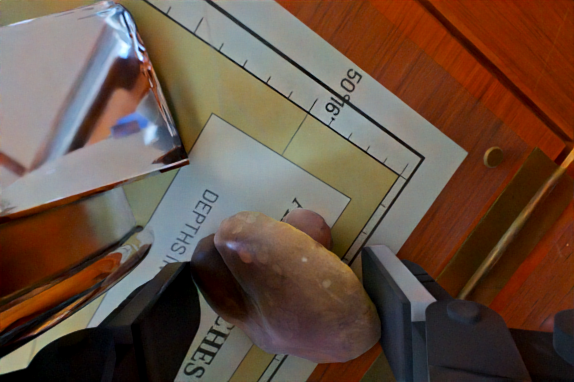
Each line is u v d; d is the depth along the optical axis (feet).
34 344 0.357
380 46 0.344
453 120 0.383
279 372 0.430
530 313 0.445
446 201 0.410
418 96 0.367
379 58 0.347
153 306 0.233
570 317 0.172
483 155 0.403
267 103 0.337
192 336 0.308
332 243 0.333
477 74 0.373
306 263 0.225
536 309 0.441
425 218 0.411
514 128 0.401
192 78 0.317
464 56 0.364
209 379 0.412
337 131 0.359
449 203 0.412
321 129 0.355
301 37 0.326
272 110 0.339
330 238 0.328
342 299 0.229
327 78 0.341
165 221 0.349
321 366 0.442
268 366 0.424
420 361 0.199
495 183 0.417
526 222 0.431
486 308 0.187
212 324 0.392
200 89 0.321
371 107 0.359
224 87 0.325
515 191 0.423
